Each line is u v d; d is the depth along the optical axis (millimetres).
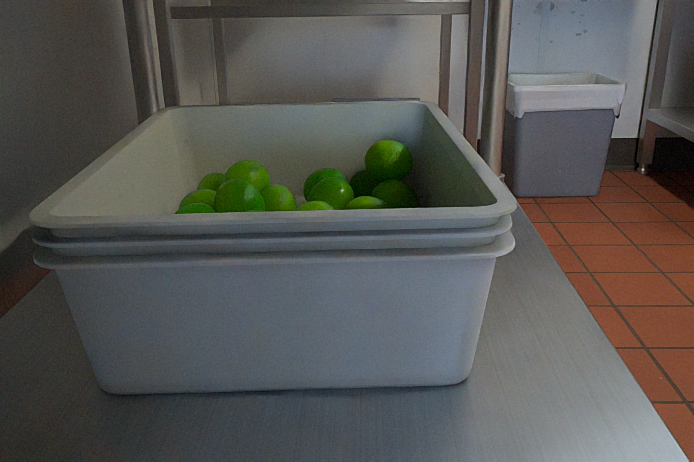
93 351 539
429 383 563
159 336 533
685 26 1942
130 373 549
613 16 1937
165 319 525
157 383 554
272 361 547
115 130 1164
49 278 788
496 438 504
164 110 877
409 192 805
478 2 1189
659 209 1739
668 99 2019
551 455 485
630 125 2051
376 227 497
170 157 859
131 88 1244
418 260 507
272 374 553
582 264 1421
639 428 512
